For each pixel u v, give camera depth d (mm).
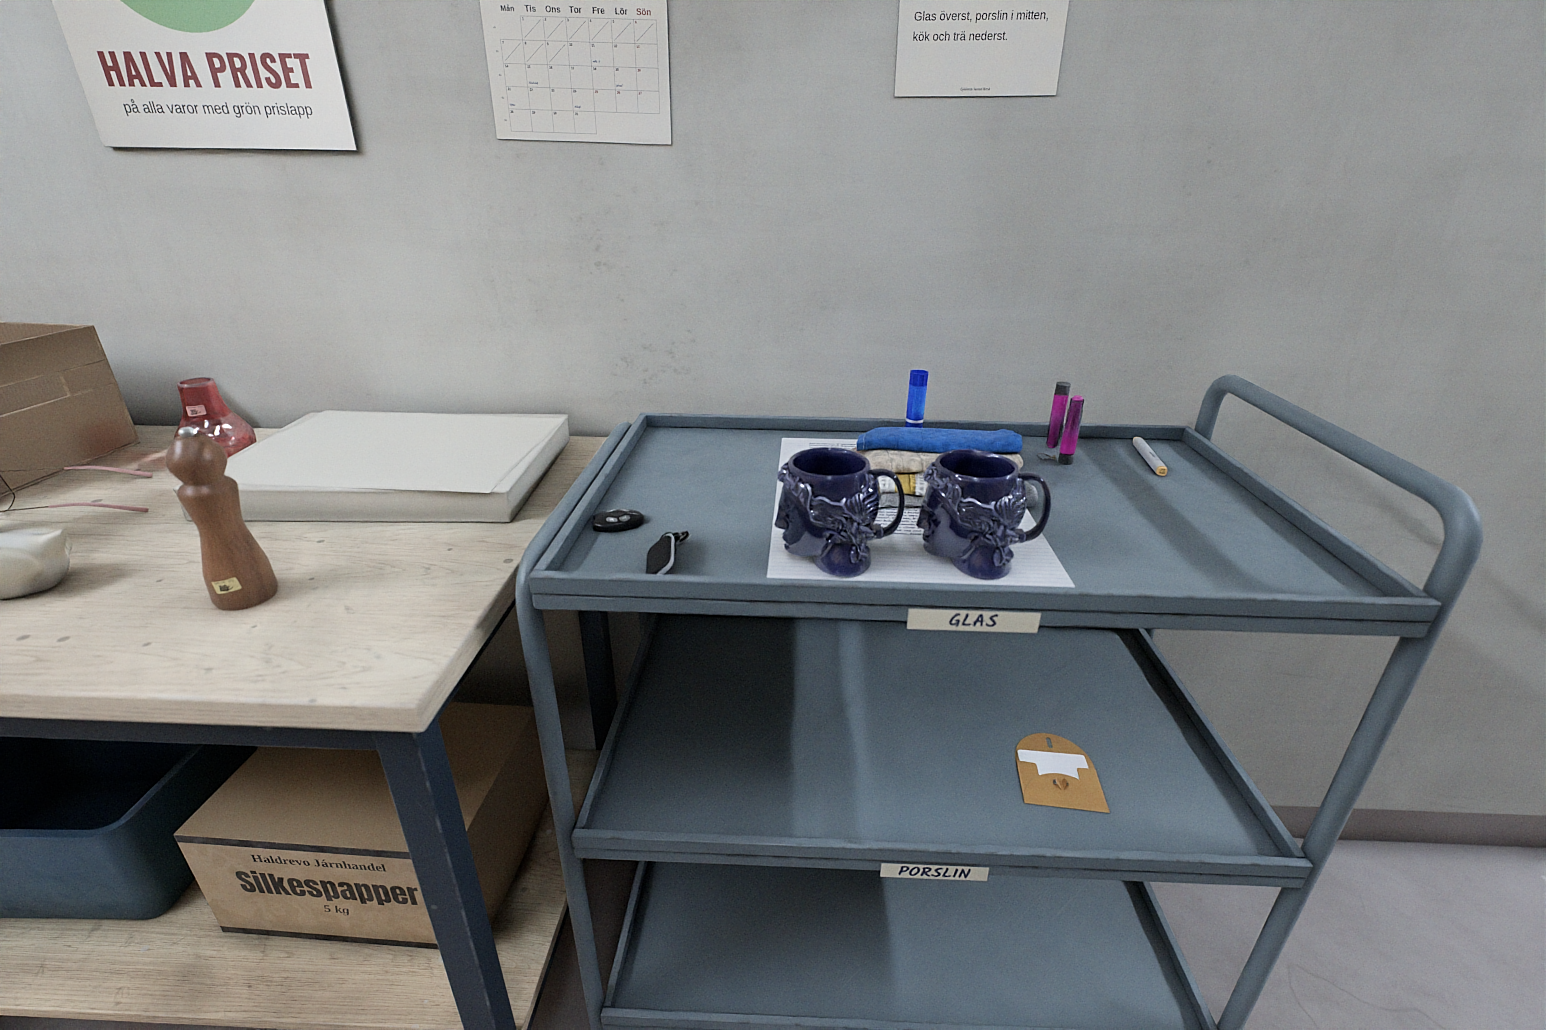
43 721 662
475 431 1044
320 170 1015
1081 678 1098
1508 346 1060
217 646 655
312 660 638
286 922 1010
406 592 740
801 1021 952
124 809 1218
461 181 1014
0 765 1166
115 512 895
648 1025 961
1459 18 891
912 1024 951
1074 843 831
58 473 995
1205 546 769
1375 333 1059
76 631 672
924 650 1156
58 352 988
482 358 1125
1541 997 1224
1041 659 1139
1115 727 1003
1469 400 1097
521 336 1107
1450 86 922
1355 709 1359
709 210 1019
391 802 995
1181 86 933
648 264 1054
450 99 970
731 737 976
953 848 799
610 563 720
